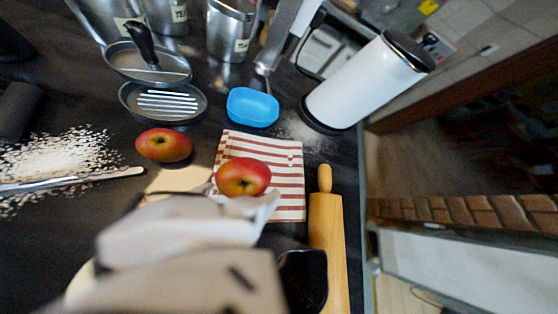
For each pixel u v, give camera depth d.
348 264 0.260
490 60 1.170
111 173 0.179
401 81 0.239
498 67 1.100
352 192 0.338
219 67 0.355
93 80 0.236
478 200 0.898
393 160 2.010
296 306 0.149
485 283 0.699
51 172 0.174
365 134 2.033
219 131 0.280
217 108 0.301
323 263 0.162
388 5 1.038
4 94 0.172
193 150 0.247
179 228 0.065
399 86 0.251
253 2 1.286
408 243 1.008
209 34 0.323
